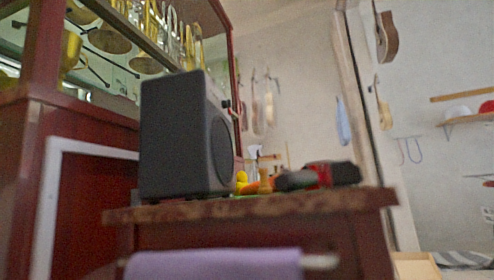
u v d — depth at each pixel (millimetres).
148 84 473
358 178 331
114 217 403
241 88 3616
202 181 402
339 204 291
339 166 335
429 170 2608
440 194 2533
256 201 326
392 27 2227
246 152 3379
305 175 408
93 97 662
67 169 409
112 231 475
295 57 3417
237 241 349
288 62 3438
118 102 746
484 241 2338
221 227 362
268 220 340
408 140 2733
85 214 427
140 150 445
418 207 2575
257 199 327
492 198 2384
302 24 3484
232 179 537
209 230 367
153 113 455
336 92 3120
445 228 2462
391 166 2240
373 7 2475
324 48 3296
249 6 3418
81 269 405
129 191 533
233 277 264
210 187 404
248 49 3713
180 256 293
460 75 2688
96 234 441
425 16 2937
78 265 401
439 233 2470
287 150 3147
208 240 365
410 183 2643
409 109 2793
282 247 326
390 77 2933
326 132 3060
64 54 541
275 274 247
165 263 290
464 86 2654
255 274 256
